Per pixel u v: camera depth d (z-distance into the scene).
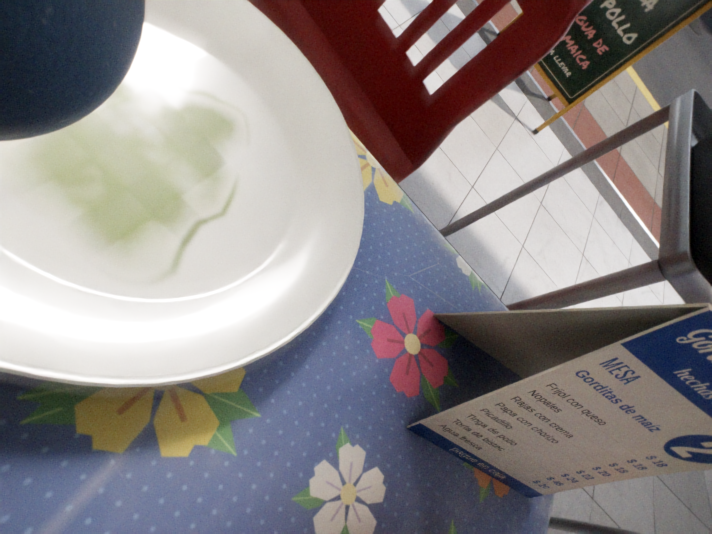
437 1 0.660
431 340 0.273
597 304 1.954
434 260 0.299
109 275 0.176
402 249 0.285
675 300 2.474
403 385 0.249
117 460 0.163
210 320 0.186
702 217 0.549
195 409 0.183
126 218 0.186
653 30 1.801
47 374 0.142
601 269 2.088
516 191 0.934
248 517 0.181
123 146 0.195
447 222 1.539
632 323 0.181
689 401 0.184
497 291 1.572
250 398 0.197
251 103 0.245
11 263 0.158
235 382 0.196
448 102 0.692
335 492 0.206
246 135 0.236
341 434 0.217
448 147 1.695
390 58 0.730
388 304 0.262
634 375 0.178
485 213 1.003
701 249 0.514
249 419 0.194
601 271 2.081
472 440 0.237
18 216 0.165
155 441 0.171
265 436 0.196
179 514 0.168
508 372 0.304
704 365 0.168
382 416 0.234
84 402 0.163
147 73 0.215
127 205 0.188
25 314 0.150
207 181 0.213
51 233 0.169
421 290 0.282
